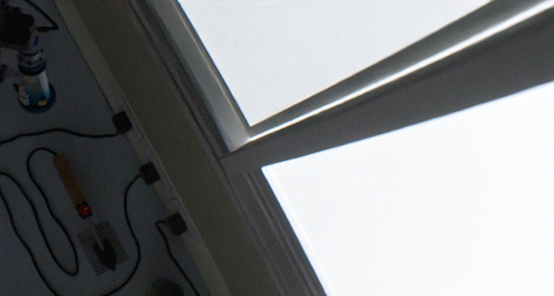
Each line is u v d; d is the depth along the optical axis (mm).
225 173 900
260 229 882
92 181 1205
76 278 1165
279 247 875
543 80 260
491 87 301
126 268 1168
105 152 1217
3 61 1258
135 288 1160
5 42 848
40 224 1188
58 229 1185
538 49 256
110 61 960
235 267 890
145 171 1040
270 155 692
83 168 1211
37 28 839
